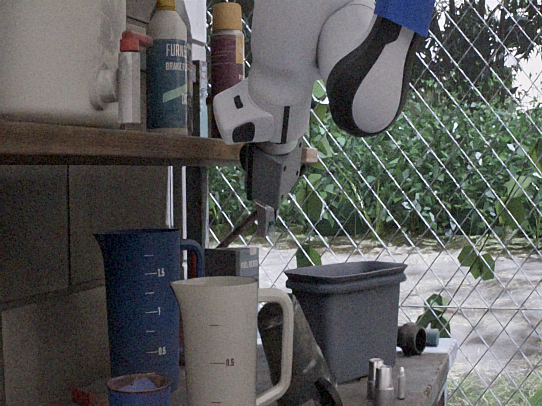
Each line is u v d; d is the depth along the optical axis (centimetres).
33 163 106.7
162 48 121.4
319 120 187.6
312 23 95.2
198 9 185.5
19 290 121.2
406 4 87.2
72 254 136.1
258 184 107.9
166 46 121.4
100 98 85.5
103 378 132.0
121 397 83.0
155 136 99.2
